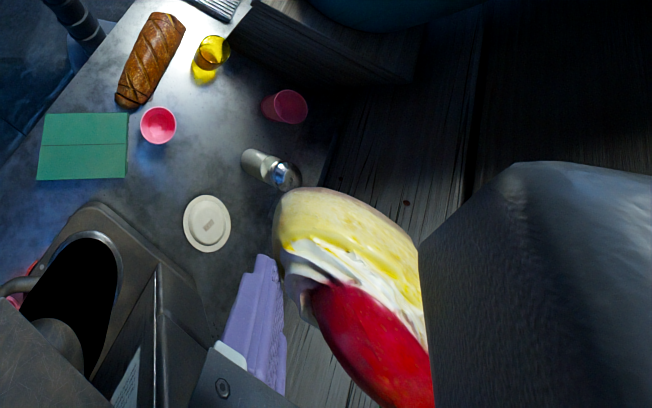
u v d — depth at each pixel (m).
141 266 0.355
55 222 0.395
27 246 0.382
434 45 0.320
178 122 0.462
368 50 0.314
